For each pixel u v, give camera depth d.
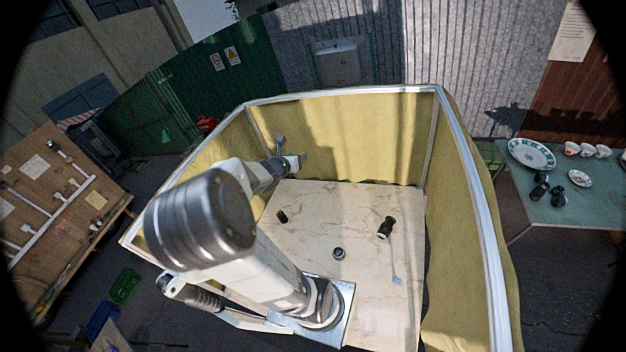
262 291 0.254
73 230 1.350
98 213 1.599
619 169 0.614
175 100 2.575
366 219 0.978
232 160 0.277
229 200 0.184
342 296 0.519
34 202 1.040
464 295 0.342
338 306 0.479
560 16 0.691
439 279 0.538
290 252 0.956
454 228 0.505
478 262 0.302
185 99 2.474
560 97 1.011
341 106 0.827
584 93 0.884
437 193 0.700
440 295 0.508
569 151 0.782
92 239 1.421
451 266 0.451
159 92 2.519
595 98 0.866
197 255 0.157
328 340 0.462
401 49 1.315
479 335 0.228
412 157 0.905
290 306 0.316
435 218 0.721
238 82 2.032
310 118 0.937
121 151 5.096
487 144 1.469
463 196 0.449
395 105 0.750
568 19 0.668
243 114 1.000
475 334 0.240
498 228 0.250
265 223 1.124
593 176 0.664
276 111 0.953
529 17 0.789
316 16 1.328
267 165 0.501
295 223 1.073
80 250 1.372
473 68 1.200
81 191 1.434
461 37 1.085
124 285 1.657
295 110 0.933
